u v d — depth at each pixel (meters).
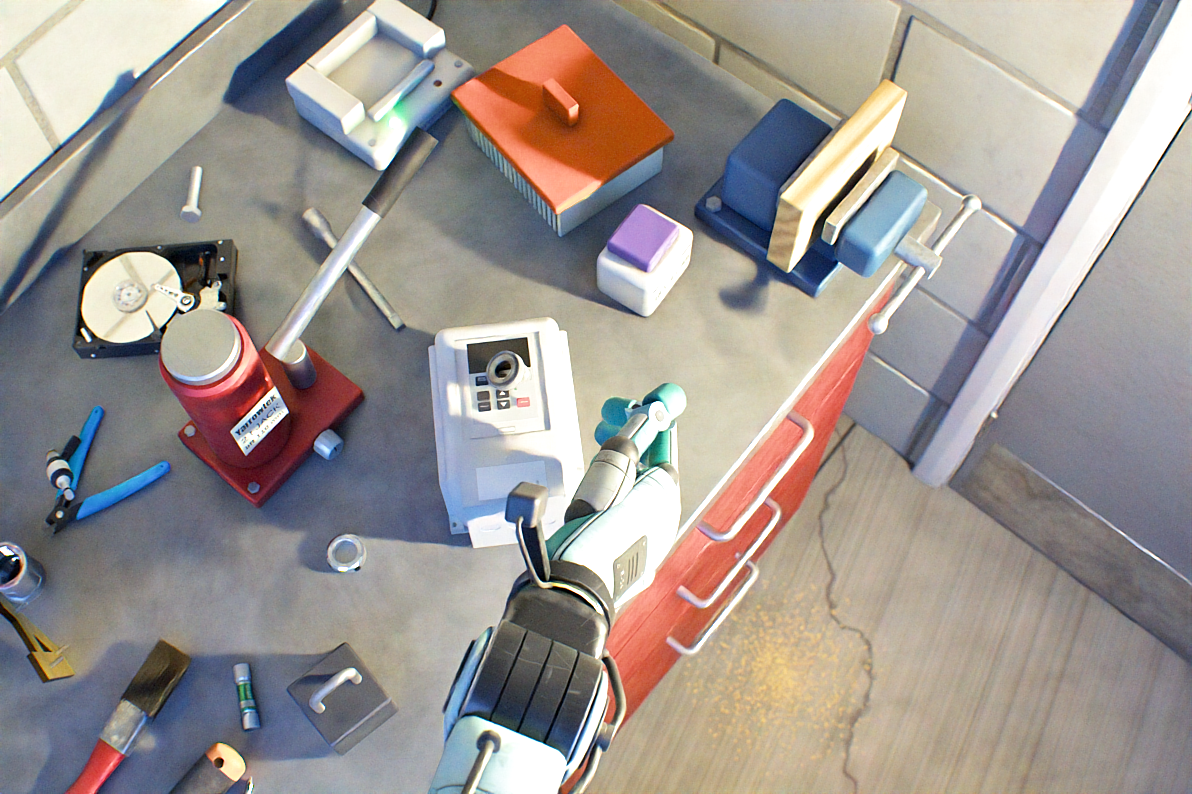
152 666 0.997
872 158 1.119
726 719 1.880
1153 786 1.825
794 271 1.148
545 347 1.030
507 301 1.156
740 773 1.845
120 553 1.053
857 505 2.025
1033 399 1.685
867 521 2.013
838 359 1.315
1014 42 1.240
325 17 1.294
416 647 1.021
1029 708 1.882
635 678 1.548
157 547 1.056
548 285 1.163
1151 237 1.306
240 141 1.233
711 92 1.257
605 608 0.764
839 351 1.286
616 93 1.179
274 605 1.035
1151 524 1.703
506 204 1.200
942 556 1.988
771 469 1.398
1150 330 1.416
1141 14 1.102
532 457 0.985
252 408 0.986
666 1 1.582
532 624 0.736
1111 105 1.209
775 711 1.885
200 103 1.214
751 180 1.111
